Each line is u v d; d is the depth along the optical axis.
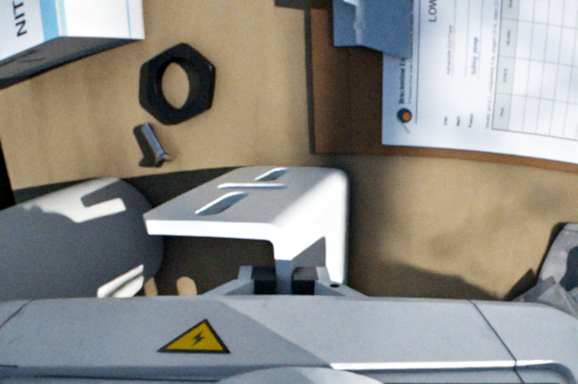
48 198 0.202
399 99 0.202
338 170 0.231
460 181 0.228
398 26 0.175
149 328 0.093
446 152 0.216
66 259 0.191
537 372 0.101
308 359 0.090
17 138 0.246
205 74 0.202
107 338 0.087
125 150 0.245
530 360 0.101
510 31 0.168
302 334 0.098
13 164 0.261
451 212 0.240
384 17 0.172
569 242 0.233
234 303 0.108
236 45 0.197
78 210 0.209
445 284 0.271
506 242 0.245
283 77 0.206
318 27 0.184
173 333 0.092
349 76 0.199
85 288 0.205
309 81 0.206
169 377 0.082
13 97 0.224
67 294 0.191
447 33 0.175
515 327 0.115
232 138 0.233
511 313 0.123
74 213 0.205
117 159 0.250
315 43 0.189
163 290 0.315
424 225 0.249
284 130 0.226
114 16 0.166
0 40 0.137
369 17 0.171
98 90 0.219
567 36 0.163
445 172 0.226
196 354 0.086
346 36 0.184
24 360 0.076
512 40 0.171
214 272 0.296
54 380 0.076
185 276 0.303
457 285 0.269
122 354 0.083
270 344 0.093
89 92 0.220
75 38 0.151
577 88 0.178
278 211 0.156
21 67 0.180
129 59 0.205
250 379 0.061
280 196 0.175
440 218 0.244
